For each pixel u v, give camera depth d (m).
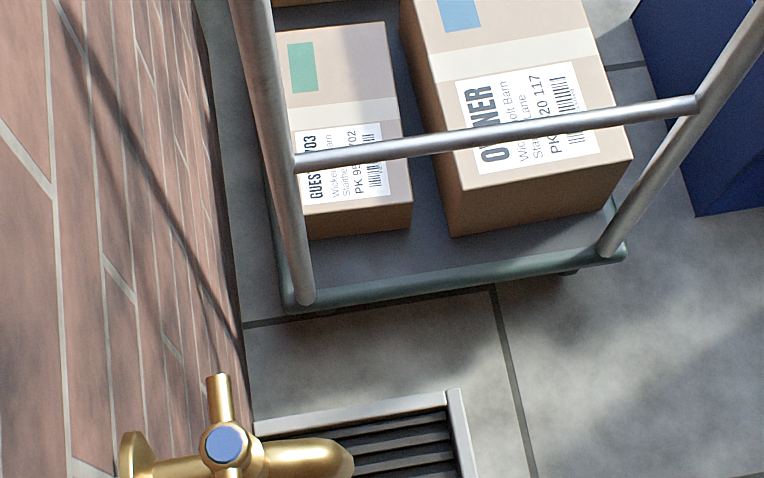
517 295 1.246
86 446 0.382
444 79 1.029
